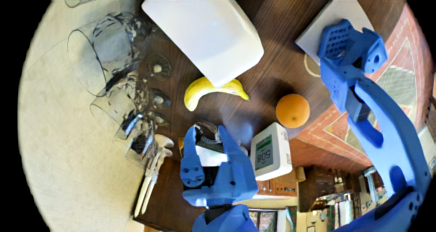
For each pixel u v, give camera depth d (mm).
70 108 98
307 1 115
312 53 167
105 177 226
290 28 156
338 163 2226
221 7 64
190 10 65
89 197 142
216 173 106
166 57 223
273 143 288
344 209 2386
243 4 142
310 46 159
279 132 295
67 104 89
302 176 2227
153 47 206
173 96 303
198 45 84
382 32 82
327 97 236
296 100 213
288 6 130
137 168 474
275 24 157
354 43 102
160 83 276
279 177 1884
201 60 93
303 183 2321
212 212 85
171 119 376
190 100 267
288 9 134
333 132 1456
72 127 107
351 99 95
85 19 61
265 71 224
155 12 63
